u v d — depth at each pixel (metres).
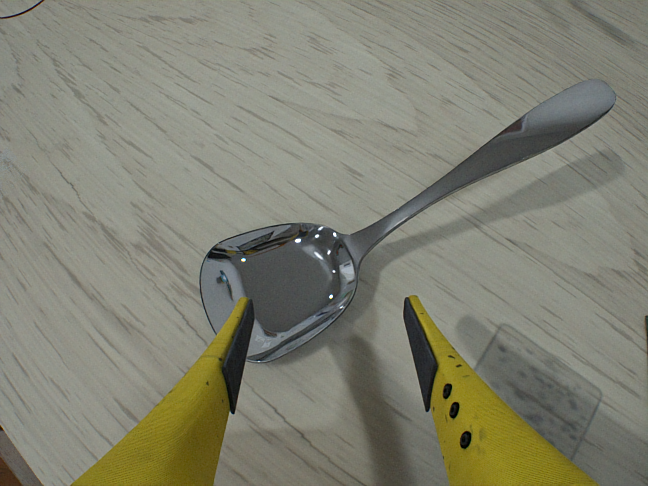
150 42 0.256
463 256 0.185
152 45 0.255
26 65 0.257
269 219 0.193
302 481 0.143
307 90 0.230
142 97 0.231
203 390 0.084
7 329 0.167
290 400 0.158
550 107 0.154
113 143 0.215
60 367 0.160
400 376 0.162
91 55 0.255
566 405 0.153
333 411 0.156
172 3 0.279
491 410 0.075
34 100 0.237
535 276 0.180
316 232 0.179
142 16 0.273
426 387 0.100
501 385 0.159
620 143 0.218
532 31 0.265
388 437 0.151
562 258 0.184
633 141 0.220
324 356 0.166
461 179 0.157
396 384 0.160
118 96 0.233
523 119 0.156
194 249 0.186
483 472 0.062
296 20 0.262
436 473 0.144
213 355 0.098
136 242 0.188
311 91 0.229
